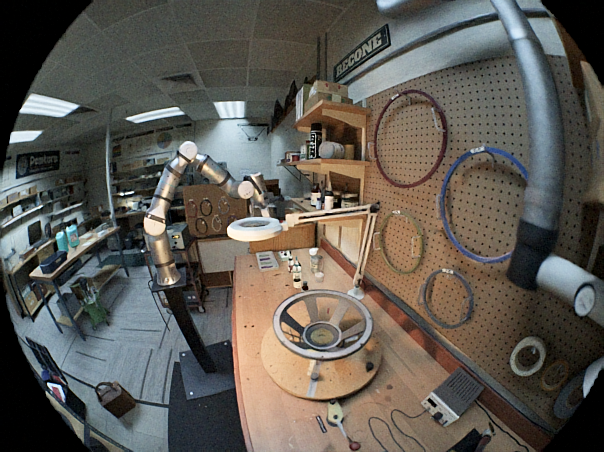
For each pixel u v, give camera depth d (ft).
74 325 2.334
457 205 1.596
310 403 1.366
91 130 5.529
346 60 3.044
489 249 1.283
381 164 2.656
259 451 0.810
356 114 2.759
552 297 0.636
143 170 10.766
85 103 2.795
